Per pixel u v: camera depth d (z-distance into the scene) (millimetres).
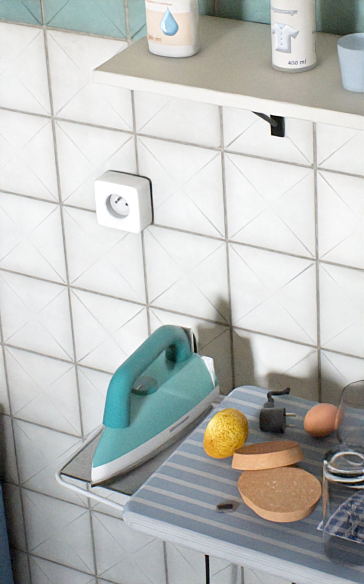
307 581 2100
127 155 2551
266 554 2131
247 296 2539
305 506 2151
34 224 2709
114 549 2922
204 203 2510
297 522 2185
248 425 2318
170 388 2396
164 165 2521
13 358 2860
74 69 2538
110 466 2313
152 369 2435
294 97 2083
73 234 2674
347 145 2337
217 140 2451
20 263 2760
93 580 2984
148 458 2357
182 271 2586
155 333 2399
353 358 2481
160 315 2646
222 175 2473
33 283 2764
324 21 2277
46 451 2911
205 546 2170
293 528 2174
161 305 2636
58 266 2718
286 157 2399
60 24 2518
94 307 2713
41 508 2979
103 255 2658
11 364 2869
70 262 2701
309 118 2058
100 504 2893
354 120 2026
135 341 2696
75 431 2853
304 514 2155
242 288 2537
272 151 2408
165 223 2565
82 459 2372
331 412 2343
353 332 2461
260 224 2471
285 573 2114
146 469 2341
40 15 2530
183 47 2216
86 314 2728
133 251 2622
